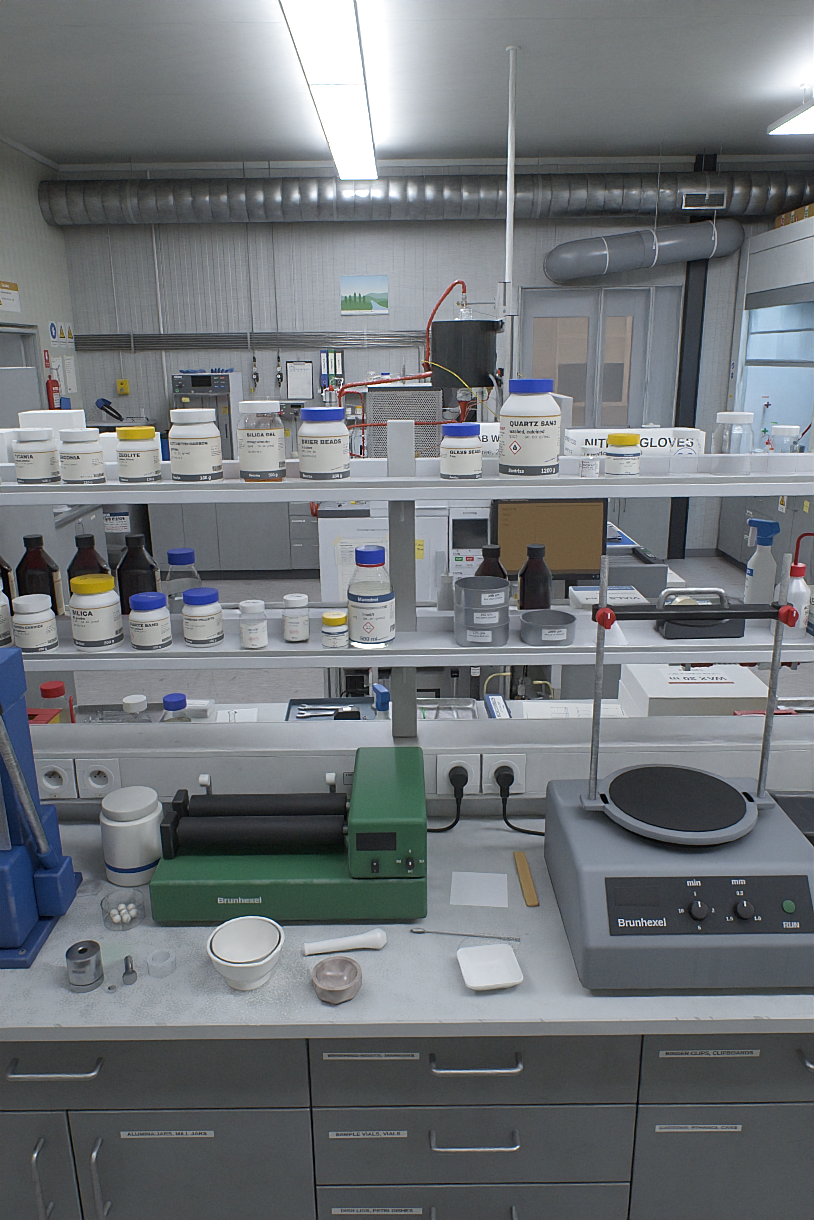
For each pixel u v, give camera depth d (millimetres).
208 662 1554
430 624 1682
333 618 1559
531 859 1635
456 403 4830
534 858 1638
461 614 1574
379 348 7496
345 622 1575
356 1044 1288
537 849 1667
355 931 1436
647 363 7436
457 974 1333
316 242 7258
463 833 1726
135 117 5728
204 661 1553
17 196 6374
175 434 1479
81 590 1560
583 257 6756
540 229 7232
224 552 7262
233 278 7336
